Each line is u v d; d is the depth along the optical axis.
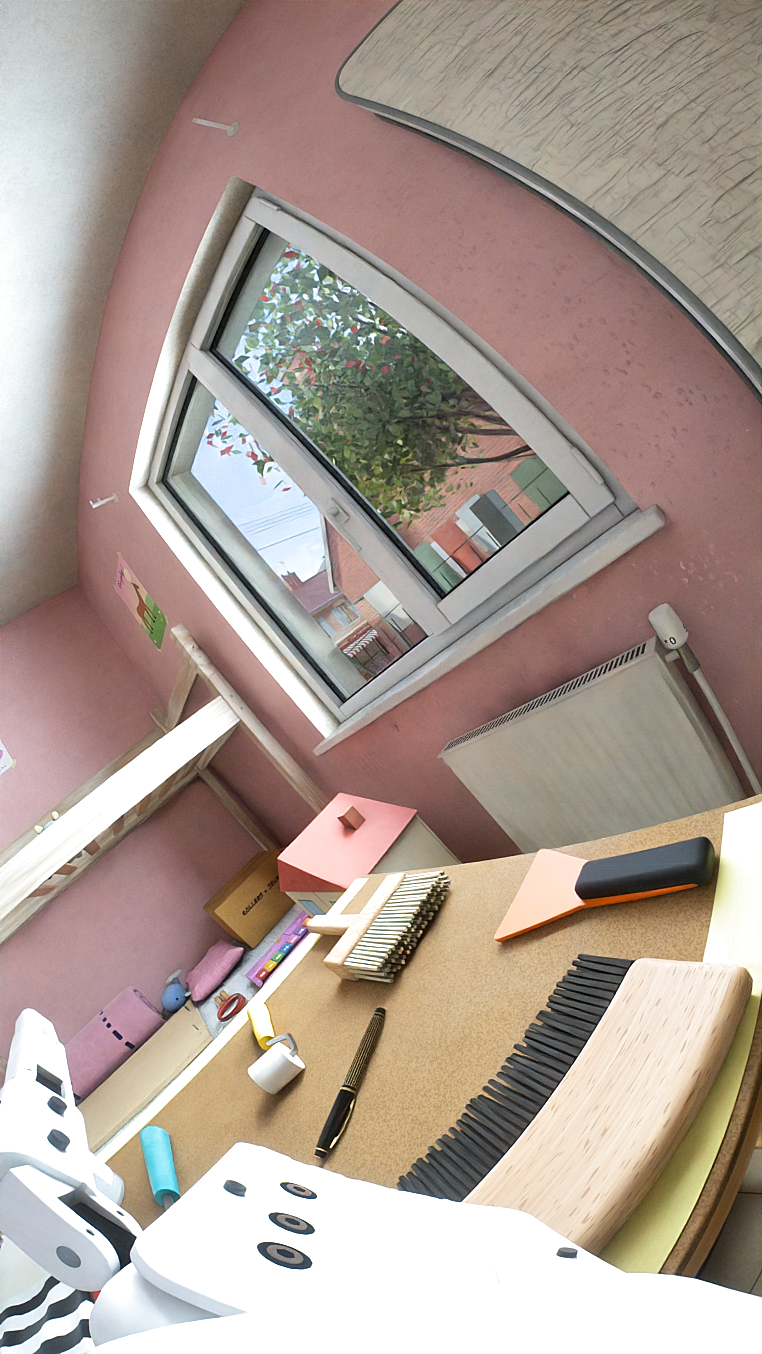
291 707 1.570
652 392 0.528
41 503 1.602
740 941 0.158
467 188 0.452
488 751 1.012
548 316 0.543
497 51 0.178
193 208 0.674
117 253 0.852
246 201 0.683
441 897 0.408
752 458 0.487
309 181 0.542
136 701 2.331
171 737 1.453
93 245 0.761
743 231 0.226
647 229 0.292
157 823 2.139
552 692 0.886
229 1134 0.245
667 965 0.165
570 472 0.732
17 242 0.558
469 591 0.998
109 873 1.891
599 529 0.778
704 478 0.552
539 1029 0.192
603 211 0.306
